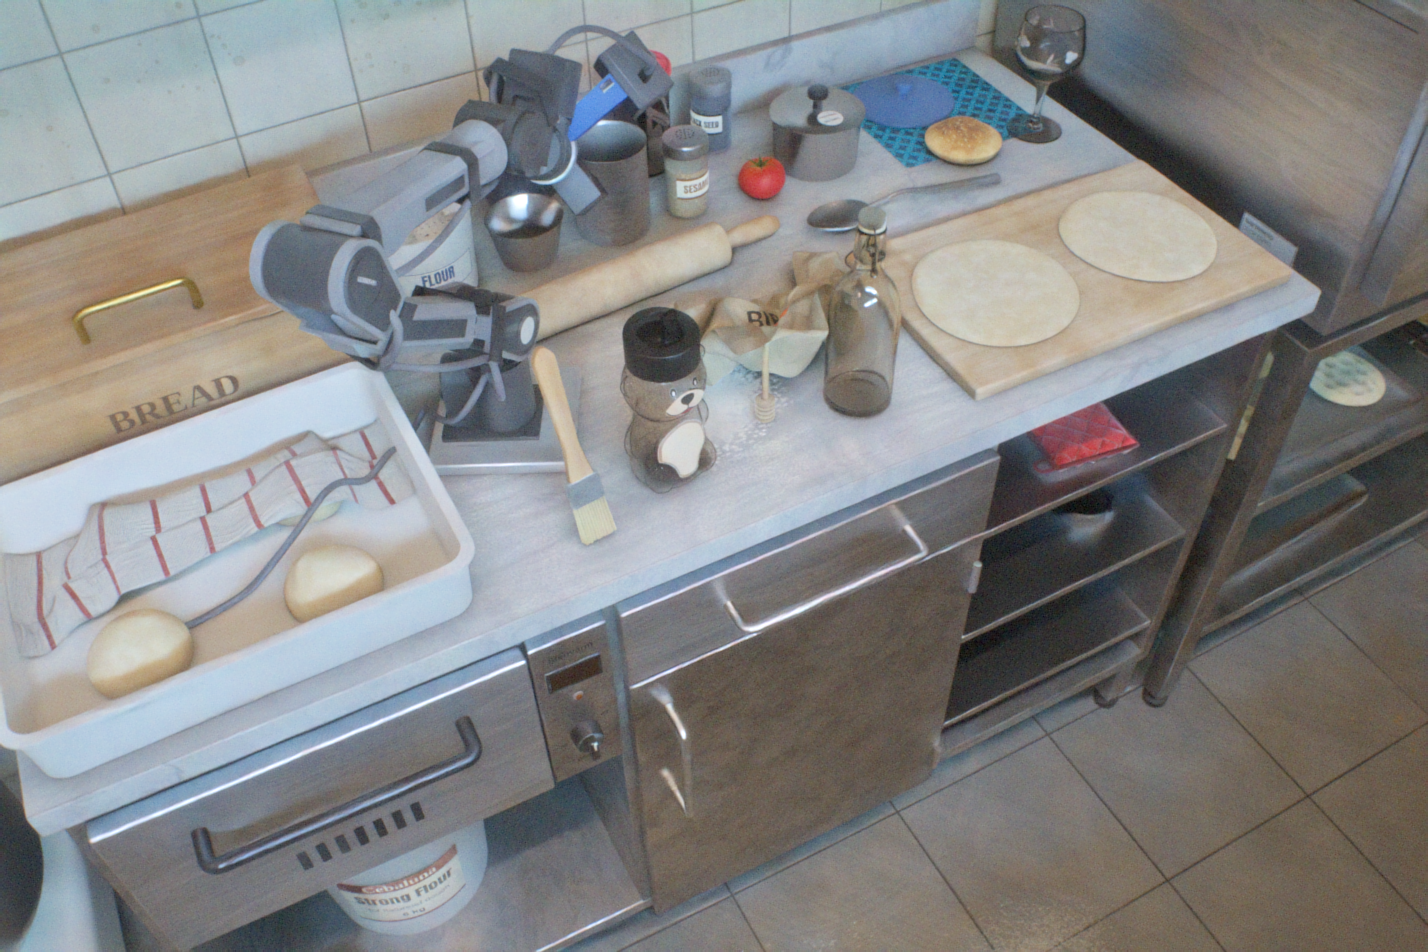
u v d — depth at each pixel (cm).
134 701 97.0
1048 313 134.9
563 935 166.2
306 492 115.5
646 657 126.6
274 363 122.8
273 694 106.2
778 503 119.8
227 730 103.7
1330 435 181.2
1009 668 184.3
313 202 129.3
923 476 131.6
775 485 121.4
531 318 117.5
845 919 183.6
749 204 154.9
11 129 128.9
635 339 110.0
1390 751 199.4
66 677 107.3
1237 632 217.2
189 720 102.9
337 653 106.3
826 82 173.6
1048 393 129.3
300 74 140.4
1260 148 144.4
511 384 120.9
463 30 146.3
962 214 152.1
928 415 127.6
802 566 129.1
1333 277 141.5
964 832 192.7
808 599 126.8
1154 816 193.3
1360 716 204.2
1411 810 191.8
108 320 116.7
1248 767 198.6
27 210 135.5
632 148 148.8
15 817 129.4
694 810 144.2
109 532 112.5
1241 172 148.5
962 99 171.2
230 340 118.6
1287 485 174.8
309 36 138.0
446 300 109.2
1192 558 200.6
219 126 139.9
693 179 148.7
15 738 94.8
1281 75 137.7
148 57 131.1
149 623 105.7
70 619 109.3
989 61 178.8
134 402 118.0
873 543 132.6
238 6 132.3
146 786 102.2
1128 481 181.1
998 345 131.7
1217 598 197.5
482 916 168.4
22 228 136.5
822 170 156.4
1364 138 130.7
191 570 115.5
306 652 104.2
